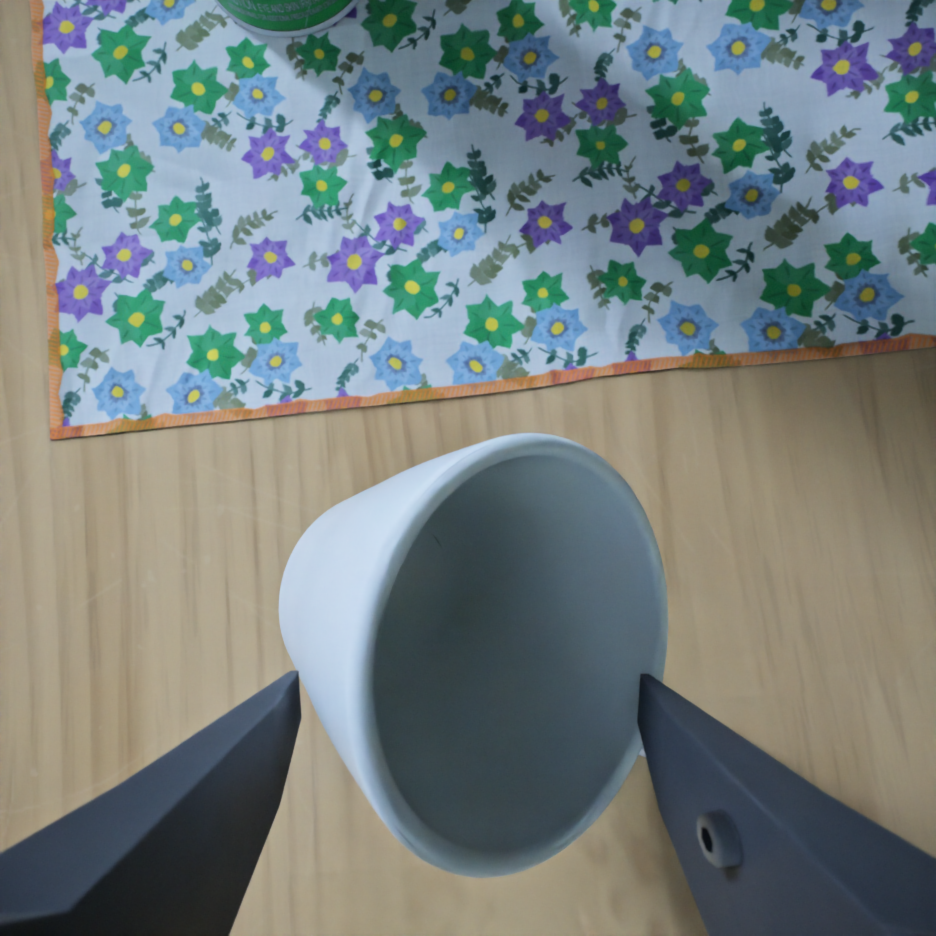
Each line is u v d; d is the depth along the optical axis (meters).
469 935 0.200
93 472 0.227
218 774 0.088
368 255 0.228
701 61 0.226
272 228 0.231
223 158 0.236
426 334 0.223
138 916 0.074
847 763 0.198
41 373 0.232
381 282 0.226
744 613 0.205
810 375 0.212
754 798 0.081
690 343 0.215
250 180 0.234
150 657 0.218
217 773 0.088
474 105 0.231
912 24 0.222
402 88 0.234
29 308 0.236
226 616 0.217
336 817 0.207
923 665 0.199
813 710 0.200
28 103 0.245
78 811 0.078
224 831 0.091
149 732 0.215
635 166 0.223
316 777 0.209
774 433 0.210
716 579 0.207
